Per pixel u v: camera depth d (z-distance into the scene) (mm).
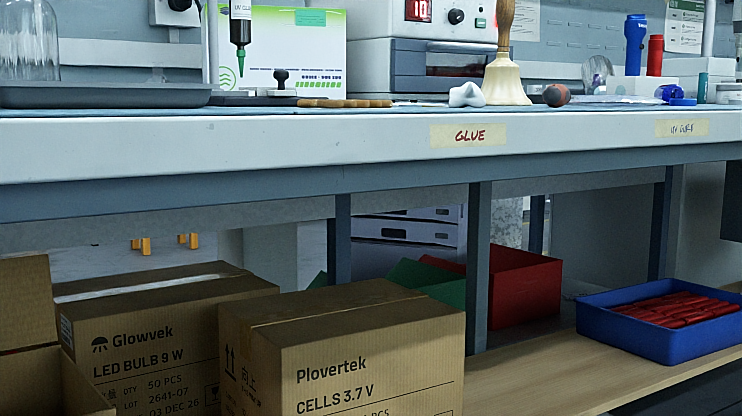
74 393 989
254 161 480
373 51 994
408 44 968
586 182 1982
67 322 1290
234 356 1141
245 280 1531
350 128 521
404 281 2172
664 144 758
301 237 3949
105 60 1081
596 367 1548
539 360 1587
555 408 1342
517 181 1818
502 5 909
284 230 1837
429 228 2676
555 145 656
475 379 1478
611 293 1831
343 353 1038
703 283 2441
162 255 3482
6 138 390
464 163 653
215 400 1435
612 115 699
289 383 995
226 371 1182
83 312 1298
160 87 535
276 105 705
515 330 2003
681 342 1551
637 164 809
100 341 1280
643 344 1597
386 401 1093
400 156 552
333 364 1031
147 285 1477
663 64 1558
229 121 465
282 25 940
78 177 415
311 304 1189
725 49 2123
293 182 551
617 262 2509
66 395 1032
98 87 515
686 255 2353
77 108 520
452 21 1017
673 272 2331
